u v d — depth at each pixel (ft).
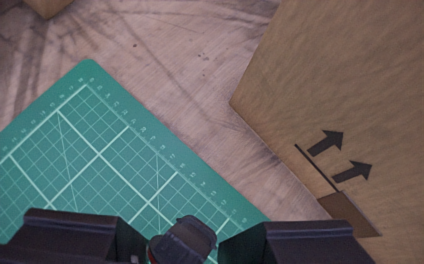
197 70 0.835
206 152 0.757
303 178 0.752
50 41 0.781
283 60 0.545
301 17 0.451
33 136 0.676
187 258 0.429
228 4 0.947
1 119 0.679
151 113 0.756
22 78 0.728
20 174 0.638
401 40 0.346
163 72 0.813
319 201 0.755
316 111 0.563
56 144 0.681
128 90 0.775
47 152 0.670
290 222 0.254
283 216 0.736
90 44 0.802
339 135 0.550
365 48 0.396
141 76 0.796
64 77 0.744
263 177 0.762
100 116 0.728
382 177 0.524
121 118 0.737
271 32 0.522
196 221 0.527
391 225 0.582
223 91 0.827
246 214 0.712
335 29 0.417
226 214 0.704
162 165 0.716
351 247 0.229
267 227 0.245
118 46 0.816
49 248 0.196
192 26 0.887
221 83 0.835
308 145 0.651
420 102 0.374
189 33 0.875
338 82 0.476
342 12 0.389
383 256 0.674
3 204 0.605
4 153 0.646
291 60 0.529
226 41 0.890
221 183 0.728
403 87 0.383
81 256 0.179
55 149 0.677
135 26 0.850
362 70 0.424
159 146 0.731
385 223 0.595
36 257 0.169
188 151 0.740
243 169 0.760
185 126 0.770
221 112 0.803
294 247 0.229
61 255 0.176
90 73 0.762
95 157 0.691
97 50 0.799
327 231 0.245
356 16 0.376
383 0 0.331
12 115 0.689
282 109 0.643
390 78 0.392
